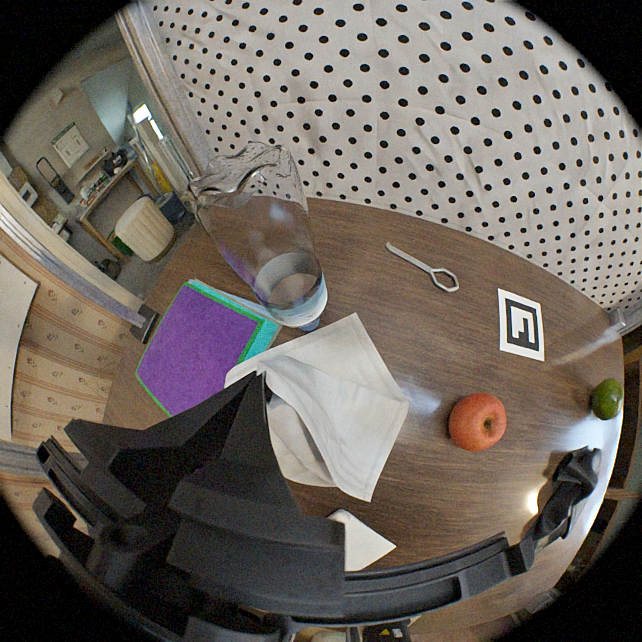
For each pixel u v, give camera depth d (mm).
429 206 287
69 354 408
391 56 103
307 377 169
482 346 225
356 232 317
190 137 245
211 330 274
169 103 166
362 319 261
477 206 241
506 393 195
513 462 156
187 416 58
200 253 349
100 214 1239
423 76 114
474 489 156
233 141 279
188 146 258
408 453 193
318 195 357
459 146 177
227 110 216
